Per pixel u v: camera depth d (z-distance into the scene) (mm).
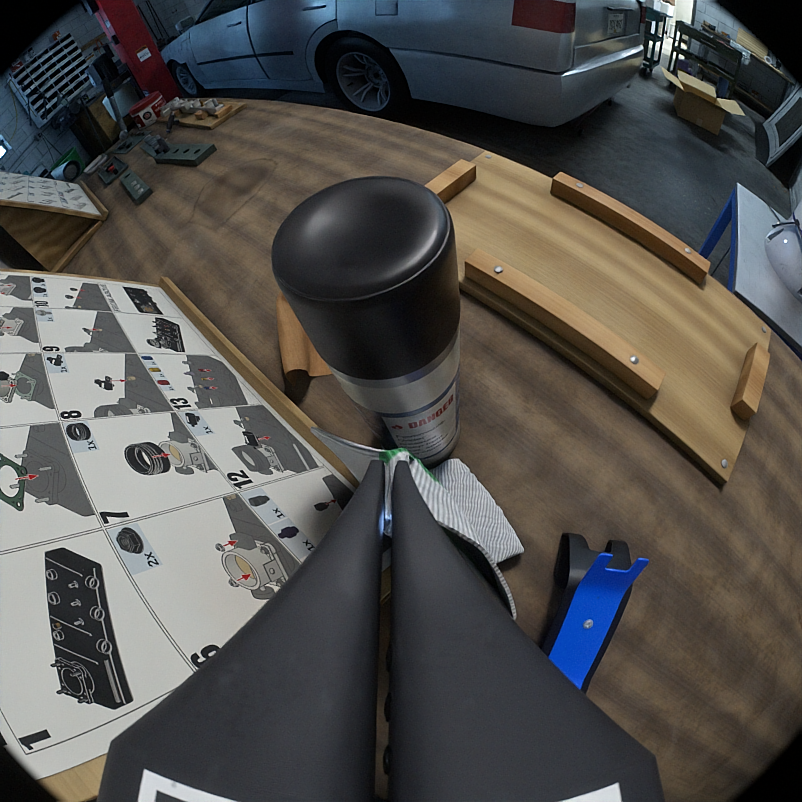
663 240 310
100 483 153
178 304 387
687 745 168
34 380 167
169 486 184
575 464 285
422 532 72
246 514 203
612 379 292
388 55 1376
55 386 178
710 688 188
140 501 163
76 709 64
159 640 111
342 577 60
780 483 237
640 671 214
